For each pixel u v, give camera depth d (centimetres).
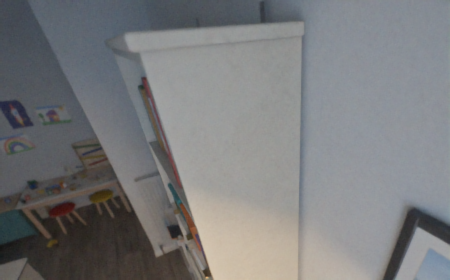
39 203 276.3
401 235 45.6
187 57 40.9
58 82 278.4
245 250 73.1
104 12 152.3
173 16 118.7
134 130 193.1
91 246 282.6
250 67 47.1
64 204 305.2
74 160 323.0
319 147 60.1
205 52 41.9
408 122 39.0
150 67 38.9
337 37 44.5
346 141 51.8
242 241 70.5
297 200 74.3
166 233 245.3
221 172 55.4
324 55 48.5
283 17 54.5
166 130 44.8
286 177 67.0
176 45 38.4
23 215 289.3
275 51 48.1
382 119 42.7
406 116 38.9
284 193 69.7
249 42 44.8
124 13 157.2
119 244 282.3
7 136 278.2
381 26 37.2
